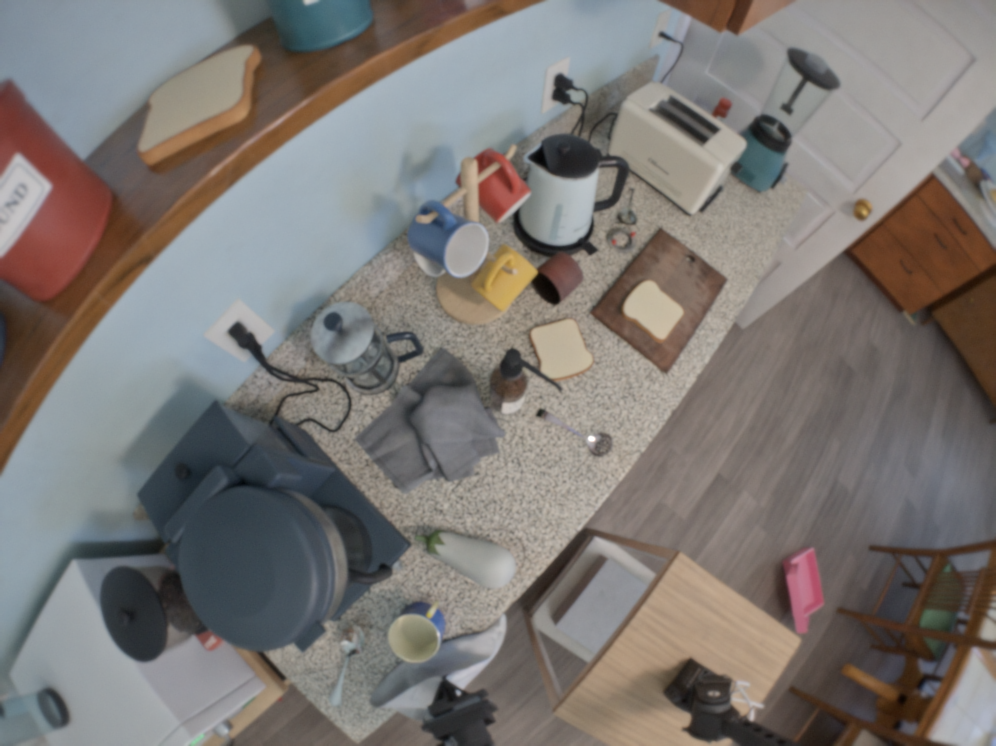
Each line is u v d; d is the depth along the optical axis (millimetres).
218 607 353
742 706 629
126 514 591
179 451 444
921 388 1737
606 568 1285
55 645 383
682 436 1671
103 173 231
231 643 347
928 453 1616
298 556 380
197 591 359
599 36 746
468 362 800
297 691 1322
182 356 523
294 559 378
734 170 772
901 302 1763
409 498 723
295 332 715
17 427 179
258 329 627
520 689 1359
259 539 379
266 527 385
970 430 1647
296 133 256
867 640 1326
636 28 819
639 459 1643
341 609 623
